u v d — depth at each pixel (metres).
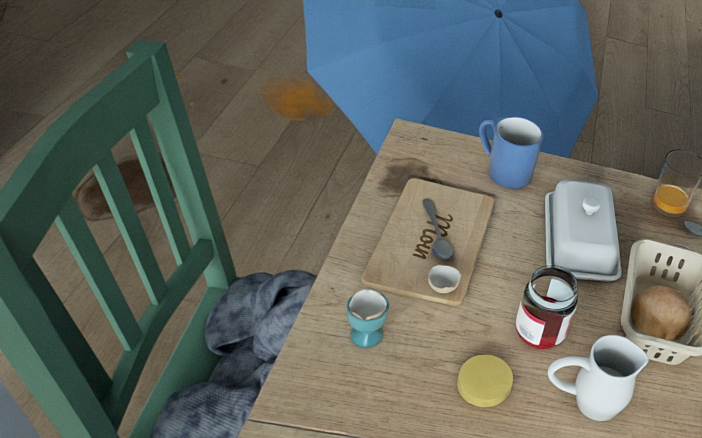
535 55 2.273
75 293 1.664
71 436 0.889
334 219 2.036
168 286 1.099
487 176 1.215
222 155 2.097
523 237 1.134
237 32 2.537
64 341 0.863
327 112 2.357
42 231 0.798
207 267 1.223
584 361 0.881
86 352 0.907
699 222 1.279
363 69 1.994
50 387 0.820
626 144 2.683
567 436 0.902
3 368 1.500
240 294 1.184
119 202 0.951
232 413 1.029
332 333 0.918
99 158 0.900
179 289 1.113
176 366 1.135
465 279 1.029
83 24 2.347
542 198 1.212
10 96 2.041
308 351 0.890
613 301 1.087
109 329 1.623
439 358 0.933
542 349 0.988
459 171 1.205
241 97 2.299
